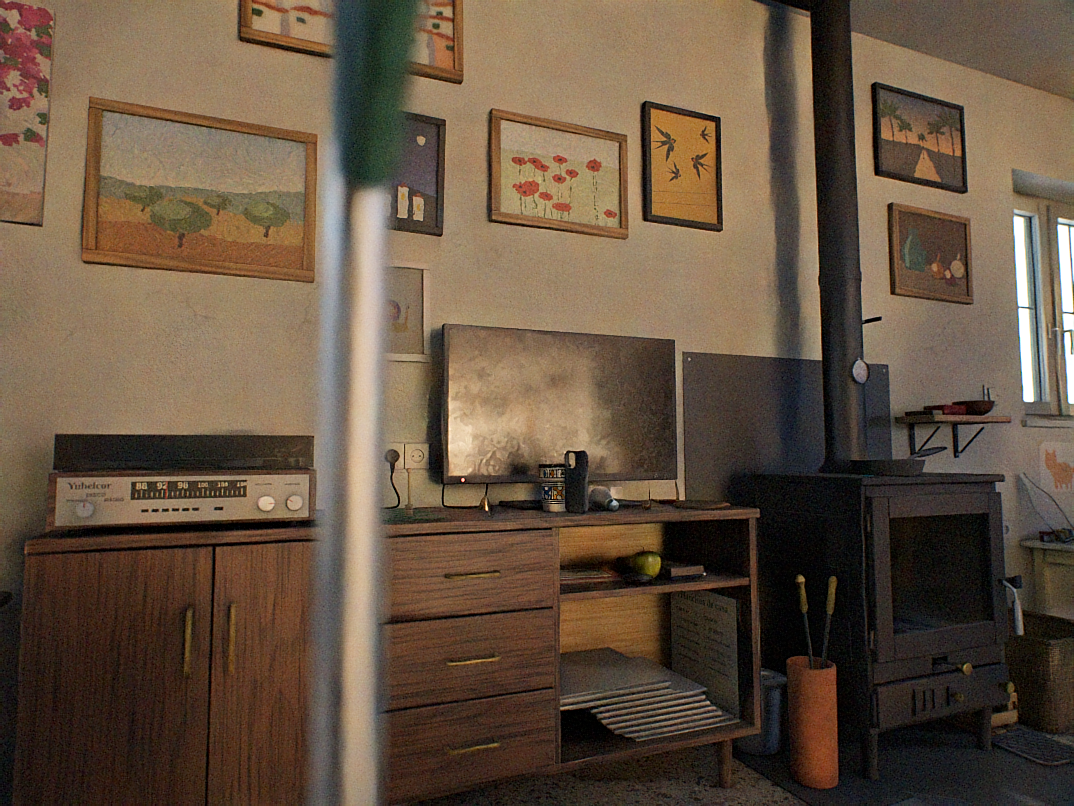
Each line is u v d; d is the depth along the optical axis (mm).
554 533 1600
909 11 2551
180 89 1736
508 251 2050
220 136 1746
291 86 1842
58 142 1626
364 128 260
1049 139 3108
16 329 1568
